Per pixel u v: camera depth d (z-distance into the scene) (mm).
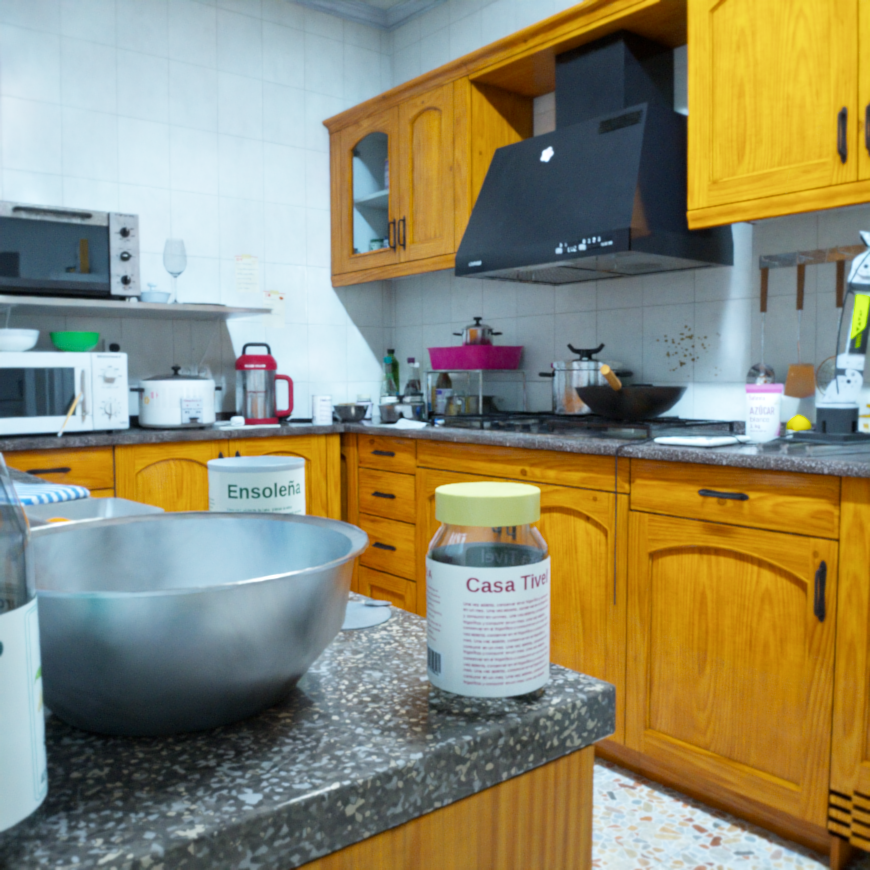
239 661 385
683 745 2038
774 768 1855
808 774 1785
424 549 2818
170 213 3202
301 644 410
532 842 435
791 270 2366
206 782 360
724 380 2552
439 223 3070
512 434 2495
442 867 396
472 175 2941
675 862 1818
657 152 2297
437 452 2739
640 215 2221
